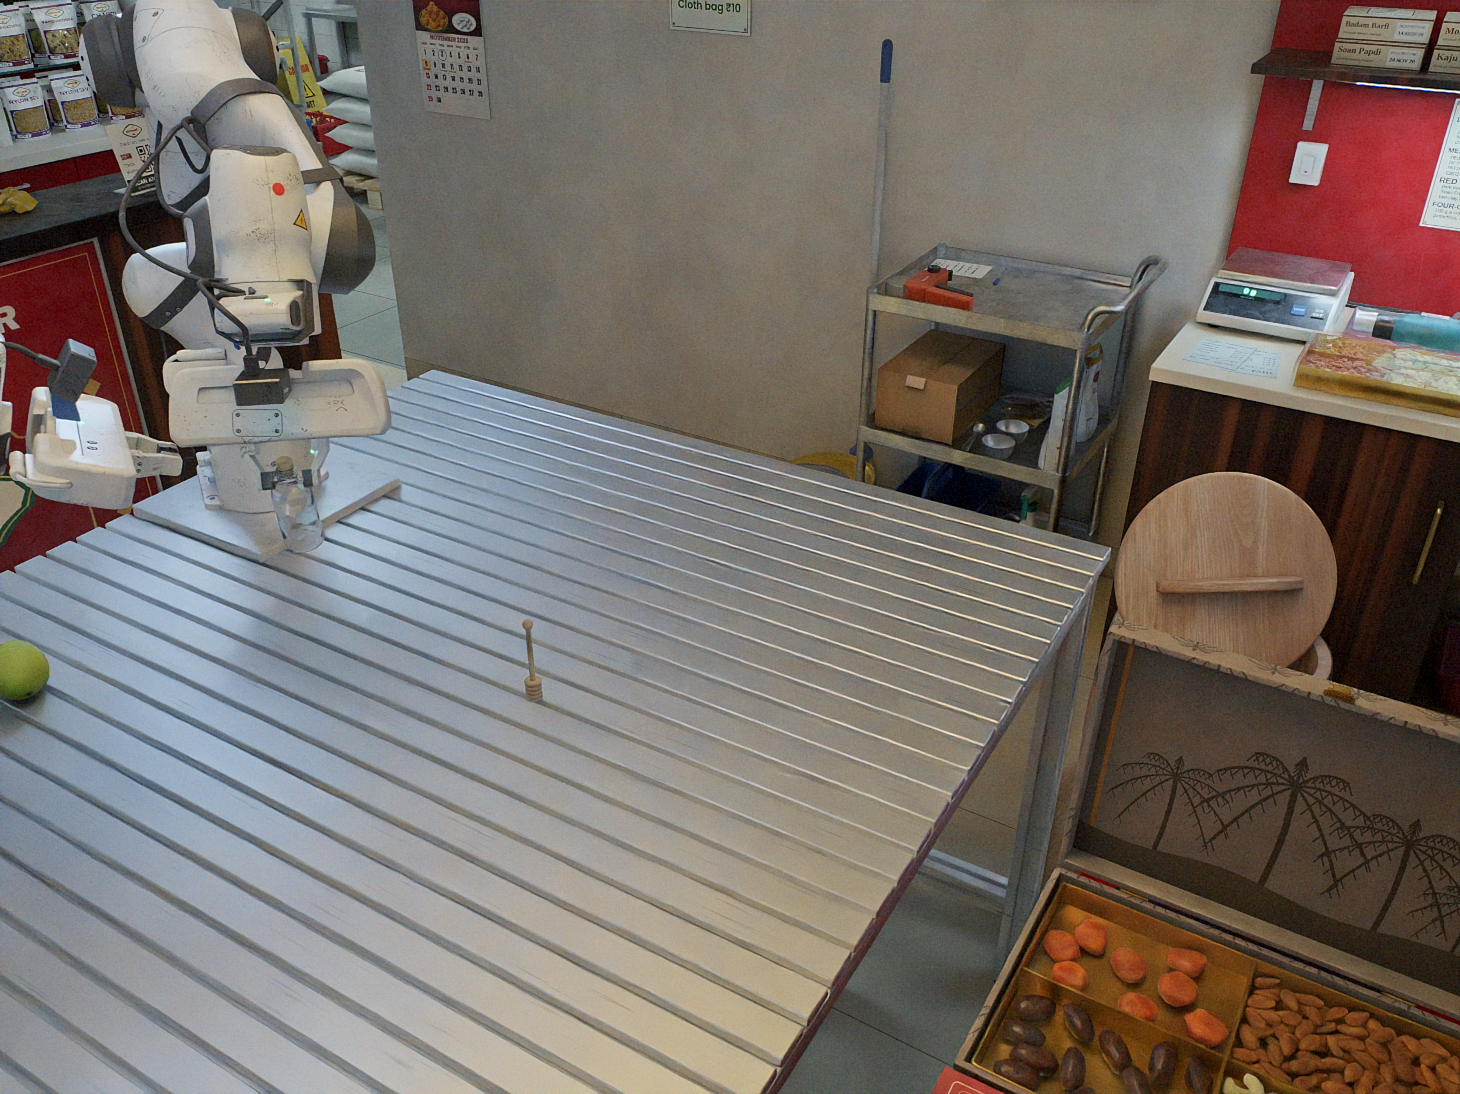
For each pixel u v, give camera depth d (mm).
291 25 7789
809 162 3339
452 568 1700
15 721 1407
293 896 1177
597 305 3957
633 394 4041
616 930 1150
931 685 1469
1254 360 2453
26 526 2634
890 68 3016
